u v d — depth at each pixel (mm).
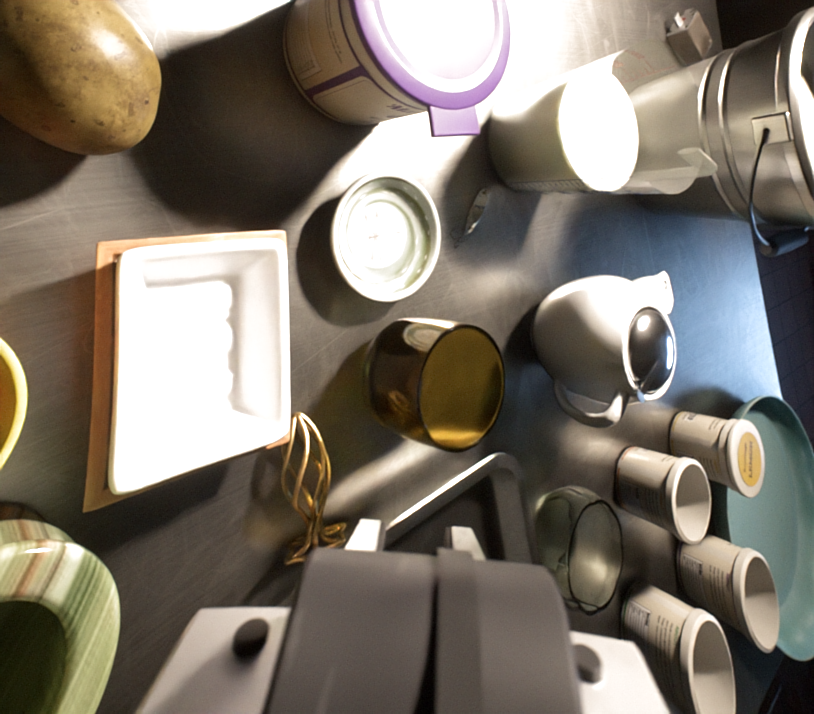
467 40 378
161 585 343
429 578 105
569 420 569
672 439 665
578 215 615
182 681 112
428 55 355
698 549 638
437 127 356
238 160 390
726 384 766
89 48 281
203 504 357
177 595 347
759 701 698
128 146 314
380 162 462
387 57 336
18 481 310
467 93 374
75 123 288
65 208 329
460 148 518
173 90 370
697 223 770
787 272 2978
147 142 357
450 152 510
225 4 397
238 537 368
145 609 339
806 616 756
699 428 652
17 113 285
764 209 578
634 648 128
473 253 514
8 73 275
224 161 384
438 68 359
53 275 323
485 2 393
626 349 462
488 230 529
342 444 416
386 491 435
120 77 291
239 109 395
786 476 816
